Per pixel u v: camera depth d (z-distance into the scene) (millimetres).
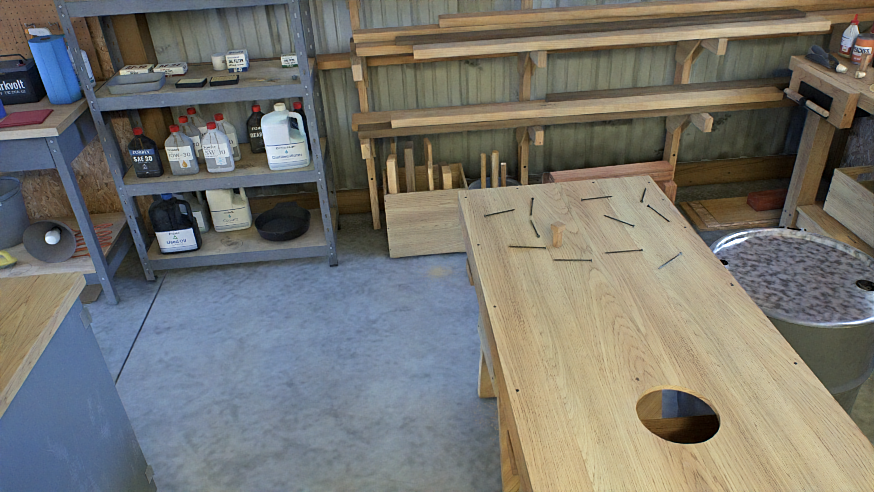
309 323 2912
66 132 2754
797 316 1679
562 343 1442
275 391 2561
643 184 2059
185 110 3384
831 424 1217
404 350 2731
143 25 3092
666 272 1651
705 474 1137
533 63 3134
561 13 2961
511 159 3691
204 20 3167
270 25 3219
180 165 3010
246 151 3241
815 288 1775
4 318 1510
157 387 2609
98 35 3027
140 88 2795
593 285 1618
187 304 3074
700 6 2985
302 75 2786
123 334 2904
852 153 3623
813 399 1271
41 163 2711
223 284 3200
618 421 1246
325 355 2727
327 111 3454
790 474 1129
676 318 1497
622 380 1338
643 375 1347
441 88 3444
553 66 3453
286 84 2803
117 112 3218
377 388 2550
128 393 2588
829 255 1905
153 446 2352
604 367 1372
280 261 3353
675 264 1680
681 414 2089
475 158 3668
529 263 1713
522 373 1368
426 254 3322
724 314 1501
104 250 3128
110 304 3091
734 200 3609
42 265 3039
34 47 2719
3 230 3130
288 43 3257
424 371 2619
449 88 3453
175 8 2607
